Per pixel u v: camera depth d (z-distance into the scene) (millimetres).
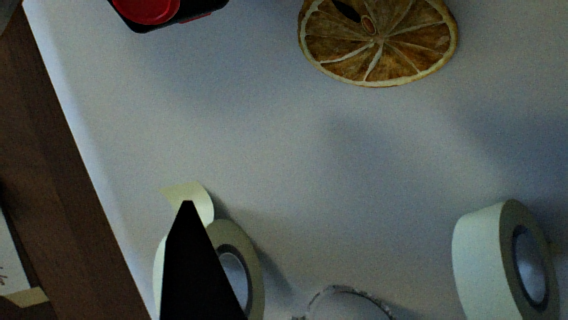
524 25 251
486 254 277
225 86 288
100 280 397
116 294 404
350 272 358
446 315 374
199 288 99
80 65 292
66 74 297
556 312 295
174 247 112
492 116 280
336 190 319
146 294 399
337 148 302
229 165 318
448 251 337
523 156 291
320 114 291
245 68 281
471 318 276
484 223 288
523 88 269
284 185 321
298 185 320
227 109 296
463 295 277
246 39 272
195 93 293
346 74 272
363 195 318
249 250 346
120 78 294
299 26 260
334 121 292
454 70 268
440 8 247
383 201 319
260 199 329
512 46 258
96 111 308
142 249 369
